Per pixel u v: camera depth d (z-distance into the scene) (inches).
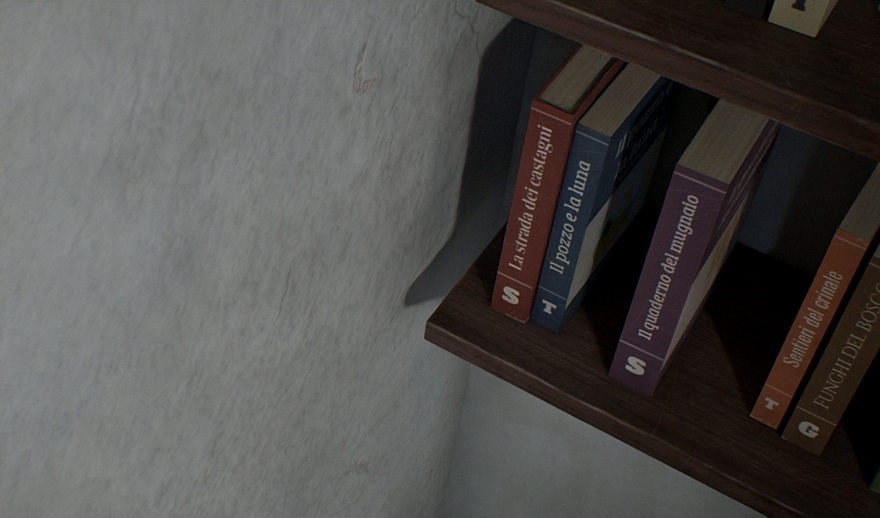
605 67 35.23
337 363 39.47
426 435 53.20
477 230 46.26
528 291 38.81
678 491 51.58
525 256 37.97
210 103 25.80
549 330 39.67
